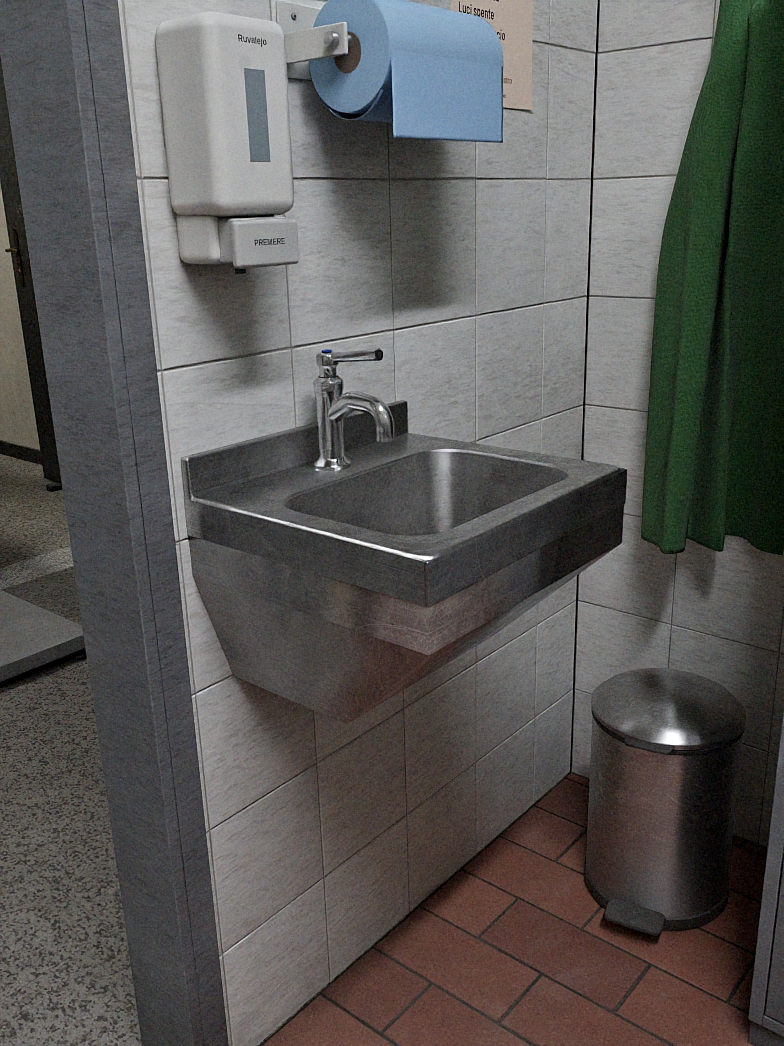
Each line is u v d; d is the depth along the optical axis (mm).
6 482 4448
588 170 1655
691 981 1490
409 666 946
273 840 1339
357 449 1296
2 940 1619
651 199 1610
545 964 1532
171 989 1280
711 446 1561
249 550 1050
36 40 931
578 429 1796
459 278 1430
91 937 1620
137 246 991
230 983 1325
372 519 1209
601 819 1613
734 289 1477
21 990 1513
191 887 1224
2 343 4706
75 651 2616
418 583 896
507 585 1003
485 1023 1425
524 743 1861
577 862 1766
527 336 1603
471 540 933
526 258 1557
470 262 1444
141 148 981
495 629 1208
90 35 909
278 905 1374
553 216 1596
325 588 987
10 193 4030
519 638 1771
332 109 1103
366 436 1312
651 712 1530
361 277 1267
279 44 974
